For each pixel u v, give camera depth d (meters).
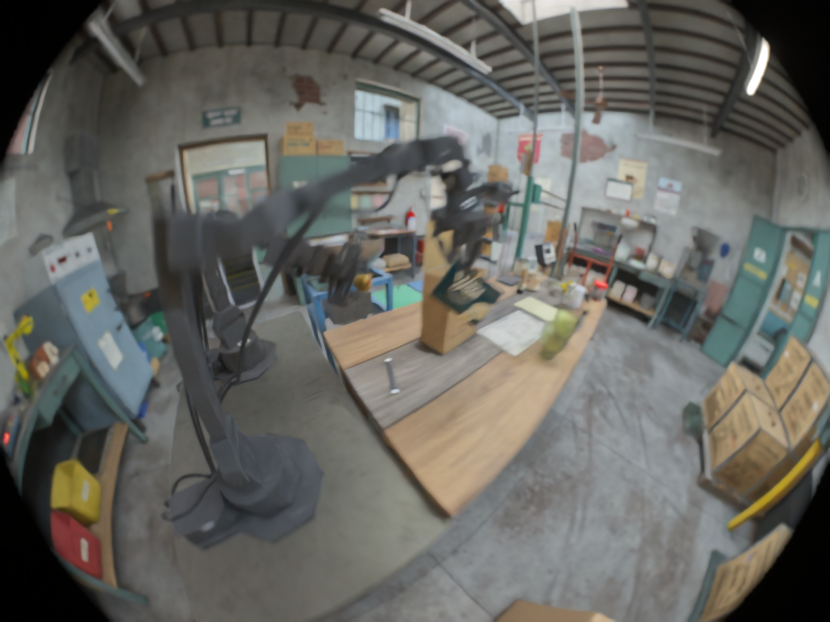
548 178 3.225
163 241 0.093
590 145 2.395
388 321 0.696
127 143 0.649
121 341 0.673
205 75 0.861
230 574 0.107
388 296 0.932
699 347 1.606
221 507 0.172
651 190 1.903
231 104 1.230
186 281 0.130
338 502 0.263
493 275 3.623
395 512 0.258
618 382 1.352
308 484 0.276
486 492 0.798
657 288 2.231
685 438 0.727
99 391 0.387
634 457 0.777
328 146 1.885
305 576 0.147
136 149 0.761
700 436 0.646
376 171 0.199
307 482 0.278
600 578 0.301
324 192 0.161
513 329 0.661
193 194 2.839
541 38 1.027
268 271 3.589
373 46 1.493
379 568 0.177
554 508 0.669
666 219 1.855
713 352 1.348
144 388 0.795
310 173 1.852
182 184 1.346
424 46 1.382
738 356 0.985
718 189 1.013
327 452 0.344
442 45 0.999
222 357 0.458
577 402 1.240
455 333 0.554
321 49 1.399
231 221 0.110
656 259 1.935
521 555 0.509
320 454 0.338
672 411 0.963
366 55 1.663
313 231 2.149
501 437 0.342
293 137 1.621
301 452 0.327
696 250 1.426
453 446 0.331
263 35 0.888
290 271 0.340
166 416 0.849
